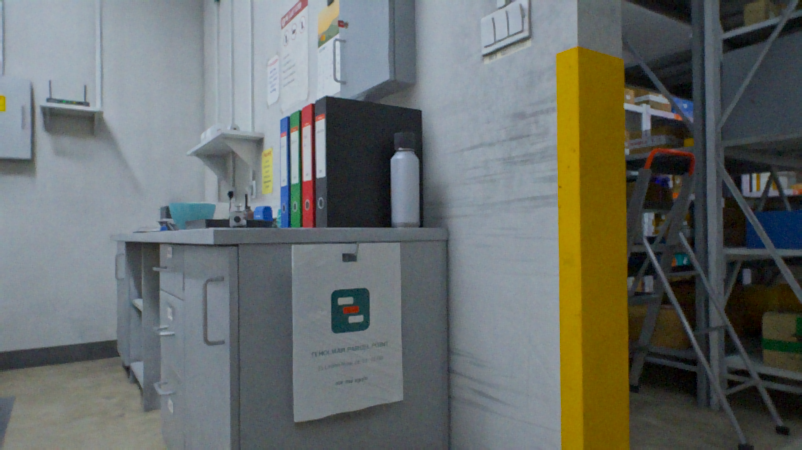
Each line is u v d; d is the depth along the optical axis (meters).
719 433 1.923
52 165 3.088
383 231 1.223
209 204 2.147
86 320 3.173
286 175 1.459
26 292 3.012
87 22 3.196
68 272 3.125
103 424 2.084
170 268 1.570
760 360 2.192
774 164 2.535
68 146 3.133
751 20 2.127
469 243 1.265
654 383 2.566
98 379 2.747
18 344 2.988
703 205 2.212
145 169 3.362
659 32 5.659
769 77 2.061
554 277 1.048
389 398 1.180
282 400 1.087
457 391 1.306
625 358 1.065
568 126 1.014
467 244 1.271
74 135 3.151
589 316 1.004
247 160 2.570
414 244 1.276
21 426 2.071
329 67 1.910
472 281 1.257
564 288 1.024
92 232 3.196
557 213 1.041
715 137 2.215
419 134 1.400
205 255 1.194
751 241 2.123
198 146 2.805
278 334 1.084
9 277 2.970
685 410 2.174
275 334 1.081
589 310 1.004
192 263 1.310
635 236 2.070
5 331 2.957
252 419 1.052
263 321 1.067
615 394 1.046
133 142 3.326
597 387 1.015
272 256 1.079
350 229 1.175
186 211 2.098
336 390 1.114
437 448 1.306
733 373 2.731
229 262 1.031
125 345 2.652
